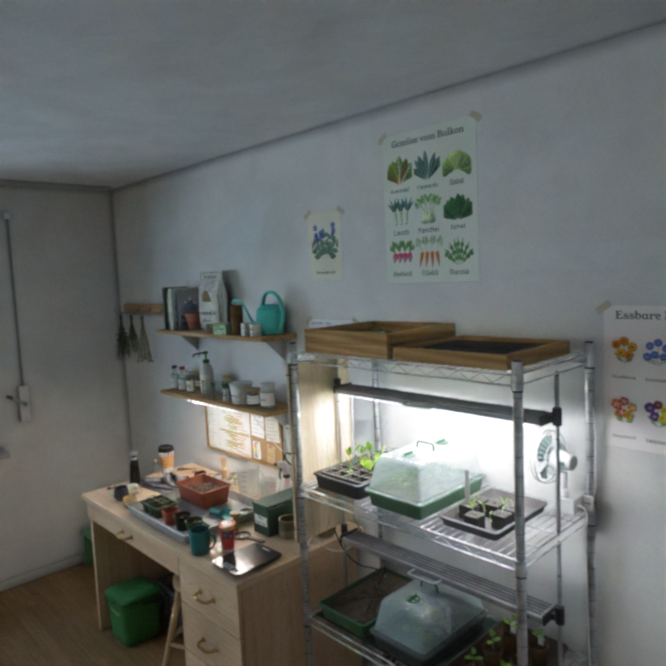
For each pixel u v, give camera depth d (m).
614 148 1.722
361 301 2.494
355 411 2.580
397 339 1.873
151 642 3.087
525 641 1.556
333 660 2.501
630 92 1.677
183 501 2.964
